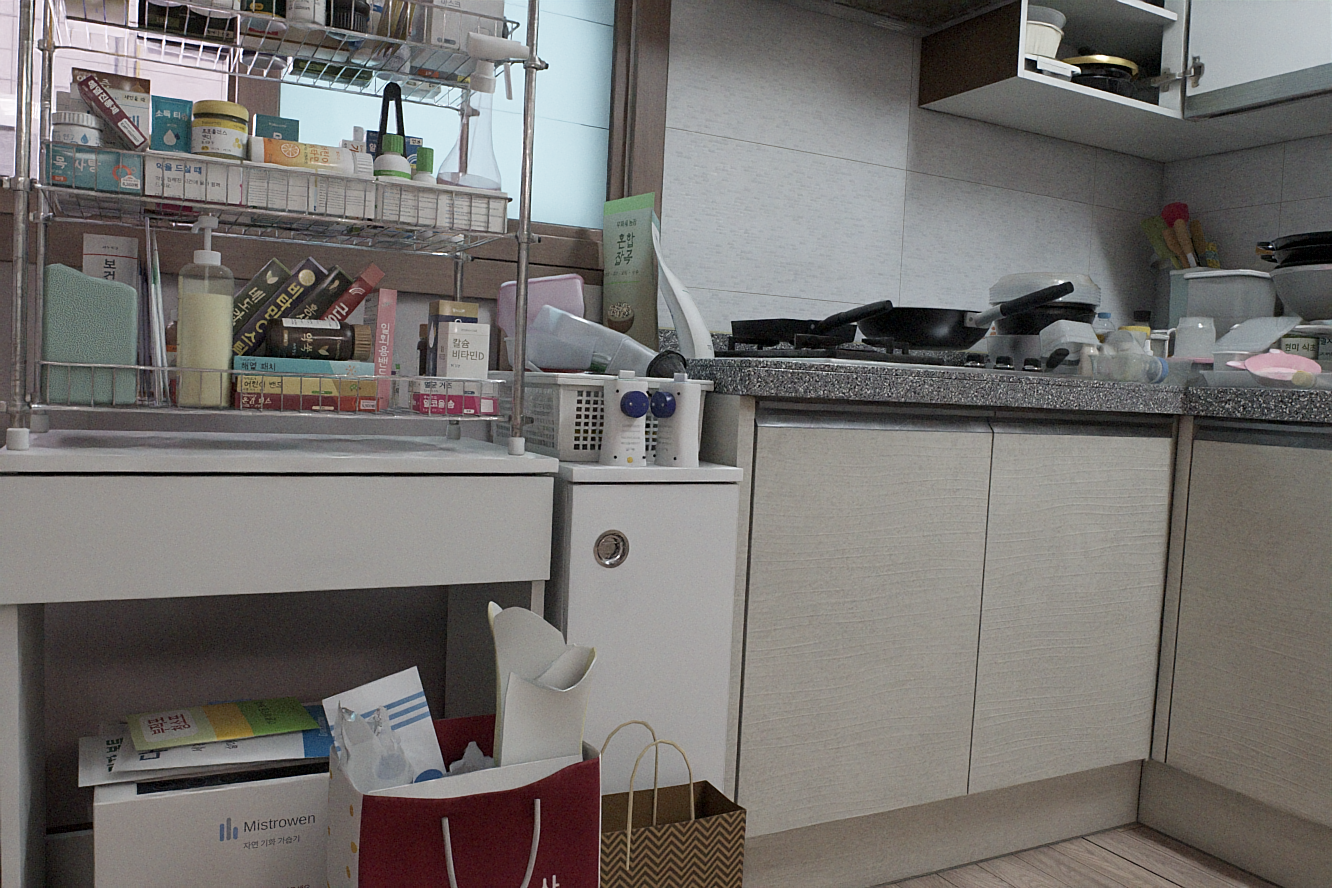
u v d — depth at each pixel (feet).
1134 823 6.507
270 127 4.271
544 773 3.631
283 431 5.590
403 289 5.766
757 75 6.756
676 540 4.519
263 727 4.146
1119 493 5.929
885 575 5.165
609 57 6.358
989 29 6.759
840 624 5.057
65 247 4.985
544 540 4.285
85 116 3.636
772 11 6.771
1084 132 7.819
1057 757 5.863
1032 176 7.960
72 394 3.604
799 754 5.004
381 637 5.925
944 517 5.317
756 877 5.166
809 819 5.065
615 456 4.420
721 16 6.599
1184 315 7.912
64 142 3.521
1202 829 6.121
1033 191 7.977
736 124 6.712
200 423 5.393
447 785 3.432
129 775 3.807
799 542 4.905
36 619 4.187
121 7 3.806
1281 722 5.526
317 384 4.006
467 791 3.474
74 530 3.482
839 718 5.101
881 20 6.995
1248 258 7.987
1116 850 6.114
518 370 4.324
